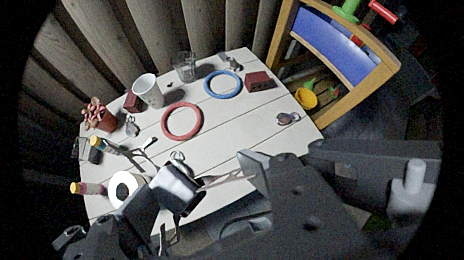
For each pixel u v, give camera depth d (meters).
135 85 0.326
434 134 0.515
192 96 0.433
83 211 0.595
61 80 0.263
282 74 1.080
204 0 0.353
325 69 1.046
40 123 0.253
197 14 0.394
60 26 0.134
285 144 0.373
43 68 0.166
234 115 0.407
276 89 0.456
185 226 0.672
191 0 0.333
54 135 0.340
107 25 0.248
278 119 0.382
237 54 0.532
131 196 0.056
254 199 0.760
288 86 0.913
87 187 0.226
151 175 0.324
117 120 0.383
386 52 0.157
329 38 0.303
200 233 0.659
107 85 0.422
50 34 0.122
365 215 0.651
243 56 0.527
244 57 0.524
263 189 0.062
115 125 0.369
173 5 0.340
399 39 0.986
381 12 0.121
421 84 0.897
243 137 0.380
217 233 0.664
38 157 0.315
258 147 0.368
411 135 0.874
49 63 0.184
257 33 0.606
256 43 0.671
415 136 0.780
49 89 0.224
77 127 0.448
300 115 0.416
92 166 0.313
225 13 0.463
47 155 0.378
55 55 0.177
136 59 0.421
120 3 0.231
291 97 0.445
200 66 0.494
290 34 0.432
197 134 0.379
